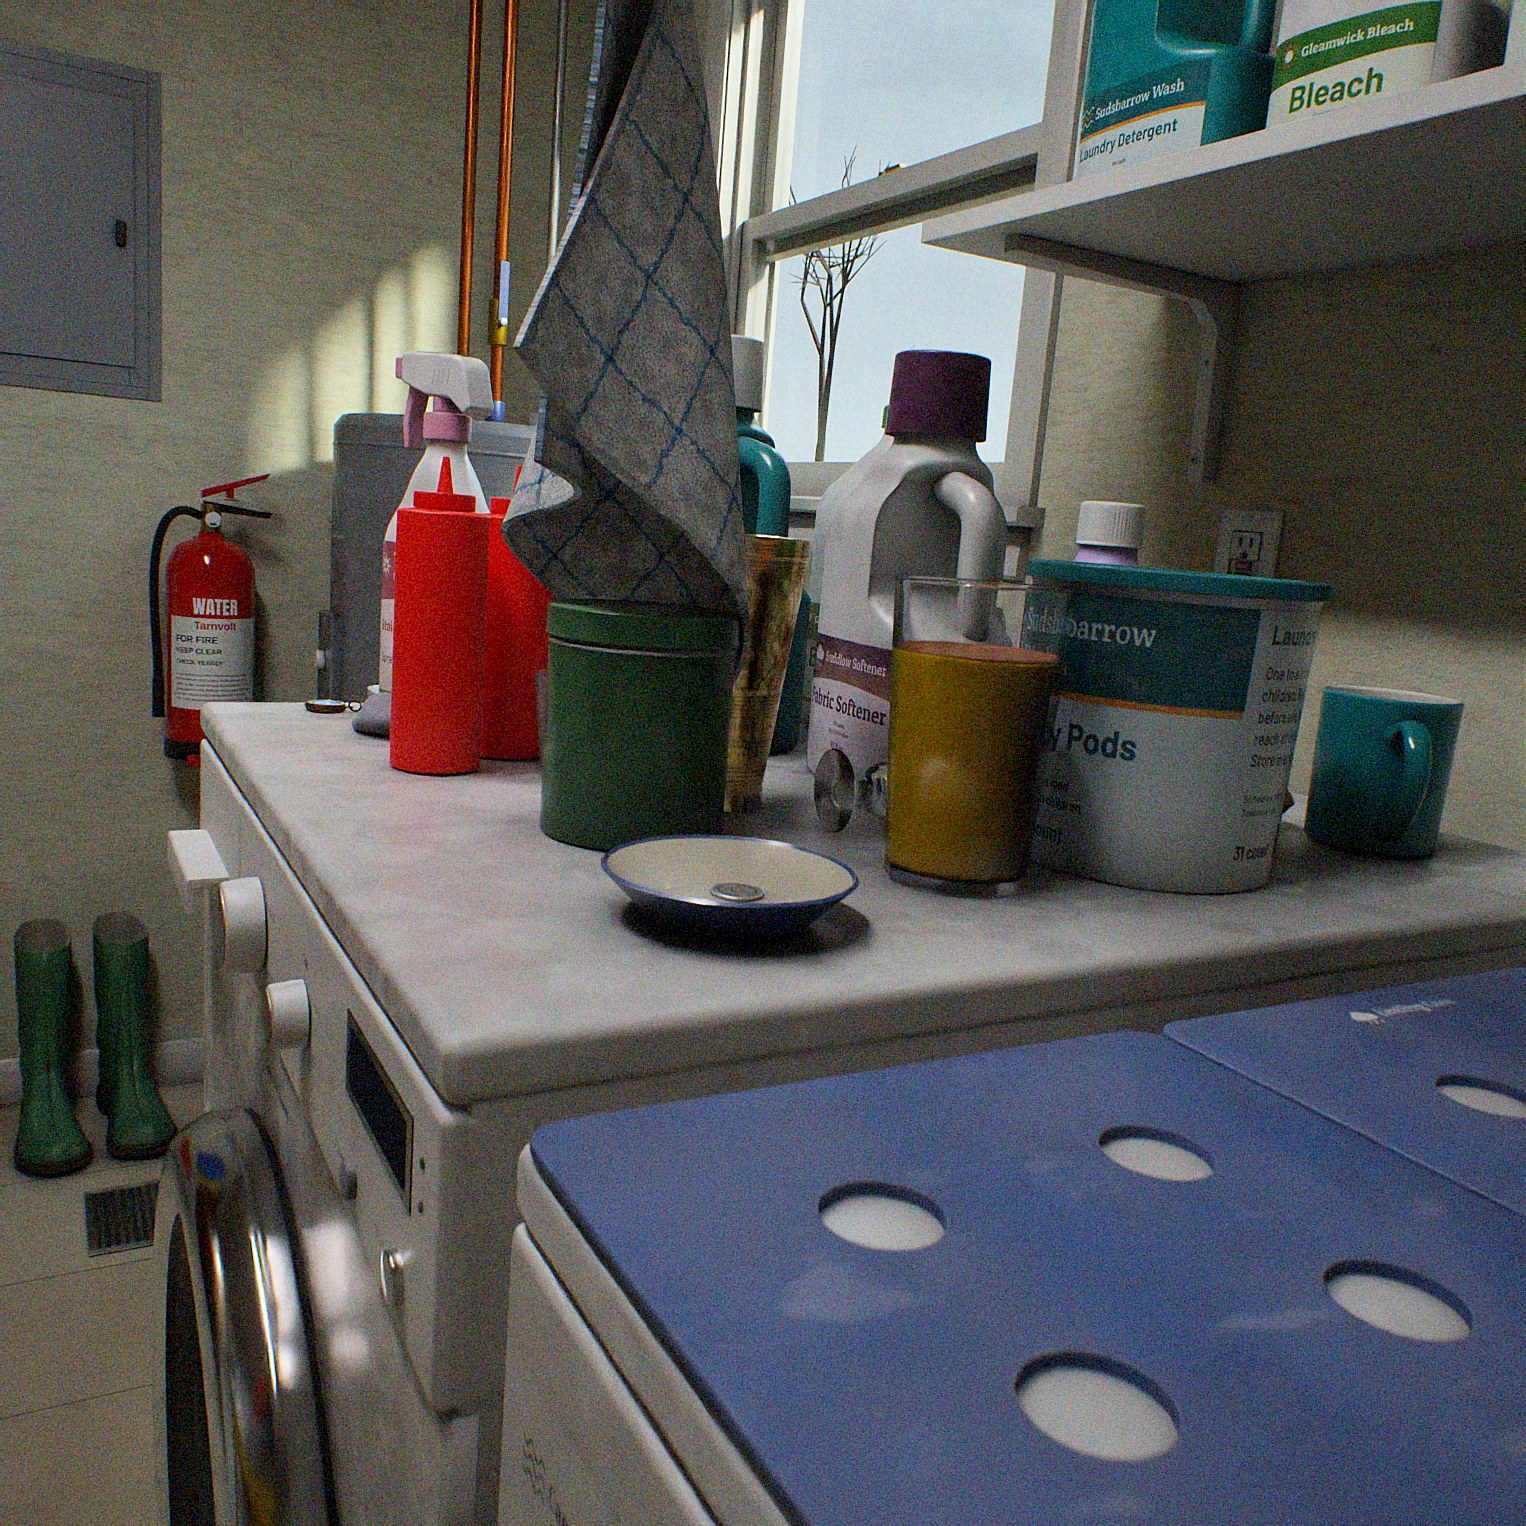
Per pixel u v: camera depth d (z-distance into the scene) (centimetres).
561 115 221.7
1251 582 62.5
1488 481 101.4
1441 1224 33.7
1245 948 58.8
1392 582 108.7
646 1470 27.8
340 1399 58.5
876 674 80.8
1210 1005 58.2
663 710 63.8
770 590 73.0
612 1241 29.7
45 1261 192.8
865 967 51.1
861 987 49.0
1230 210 95.8
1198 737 64.4
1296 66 94.2
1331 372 113.4
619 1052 43.8
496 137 248.6
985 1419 24.7
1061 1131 37.2
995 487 159.3
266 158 230.5
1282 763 67.0
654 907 51.9
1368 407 110.4
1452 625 104.2
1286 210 94.5
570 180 257.0
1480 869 77.7
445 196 246.3
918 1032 50.2
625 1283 28.6
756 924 51.4
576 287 57.0
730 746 75.2
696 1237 30.2
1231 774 65.1
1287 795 83.9
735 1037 46.0
